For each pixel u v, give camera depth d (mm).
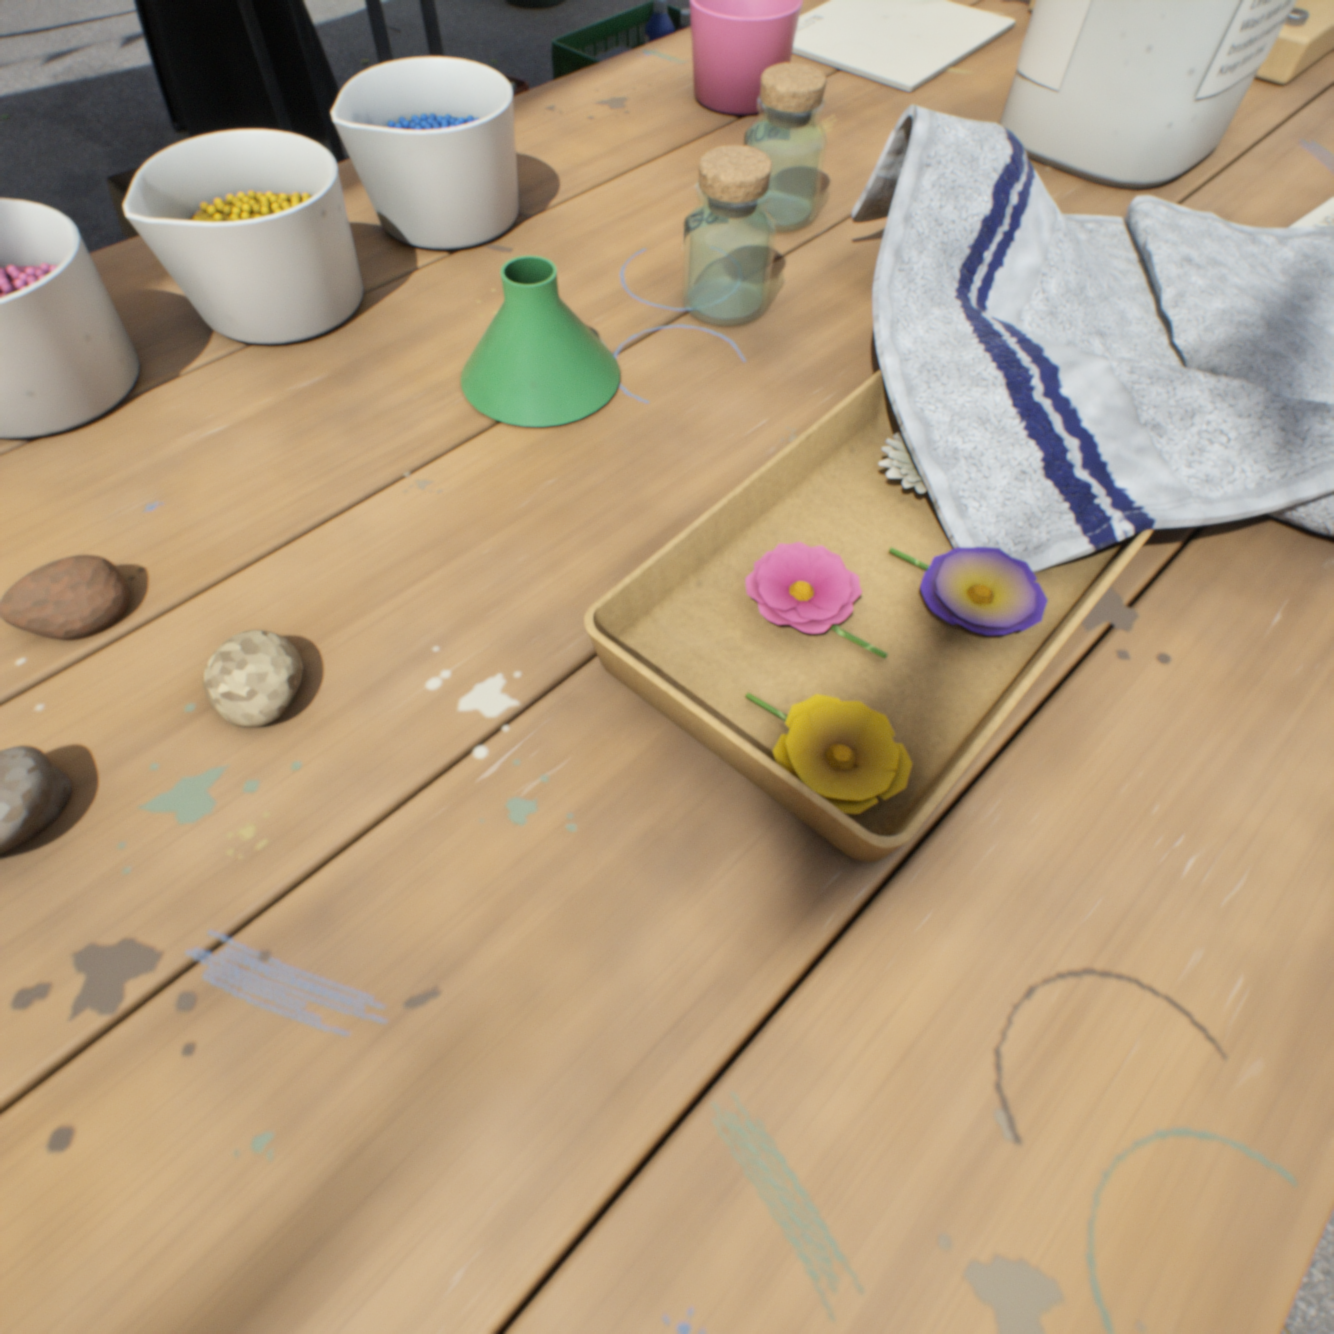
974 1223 218
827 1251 214
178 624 325
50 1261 212
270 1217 217
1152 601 338
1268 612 335
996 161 394
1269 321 412
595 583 340
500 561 346
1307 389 384
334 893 265
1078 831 280
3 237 388
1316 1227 220
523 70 2540
